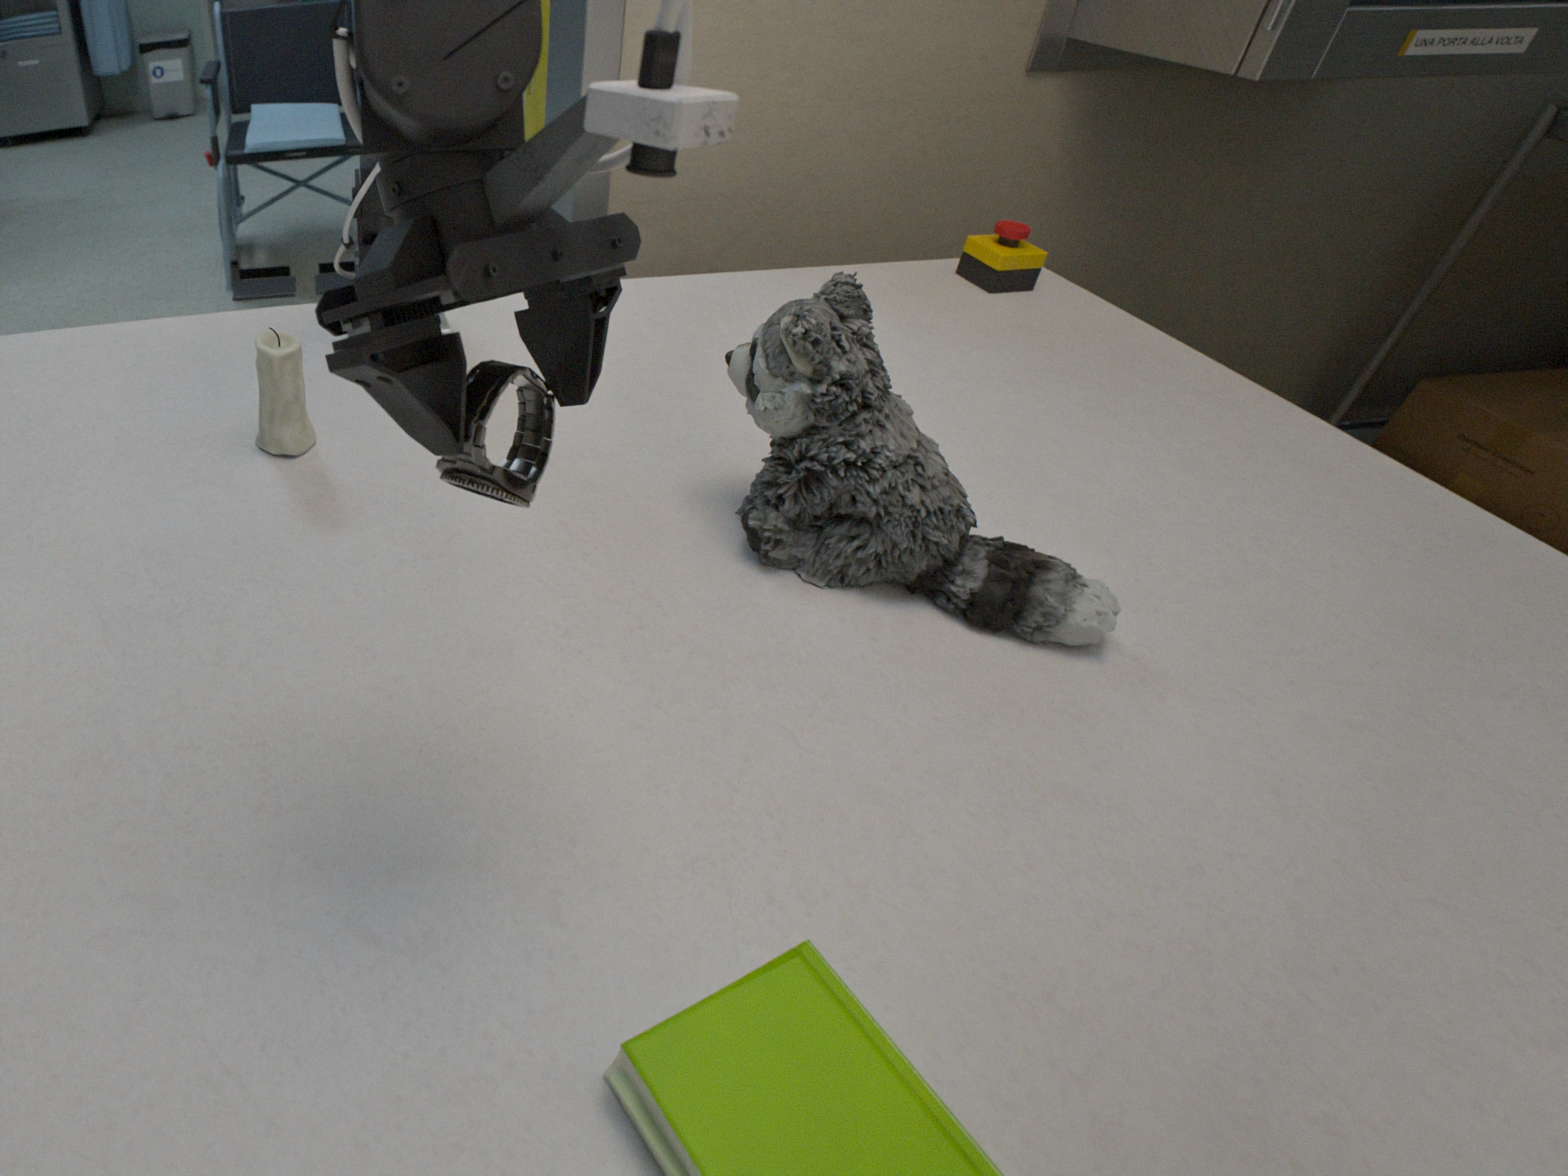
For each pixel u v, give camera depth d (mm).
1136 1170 311
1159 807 440
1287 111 1182
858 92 1186
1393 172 1237
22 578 718
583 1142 353
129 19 5187
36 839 513
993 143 1226
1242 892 394
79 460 856
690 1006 362
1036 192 1271
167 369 993
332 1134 368
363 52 267
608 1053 383
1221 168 1240
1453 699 464
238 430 874
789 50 1153
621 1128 356
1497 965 345
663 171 267
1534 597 518
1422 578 546
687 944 421
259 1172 357
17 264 3401
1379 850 399
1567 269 1342
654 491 734
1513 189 1250
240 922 460
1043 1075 345
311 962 438
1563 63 848
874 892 428
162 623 661
